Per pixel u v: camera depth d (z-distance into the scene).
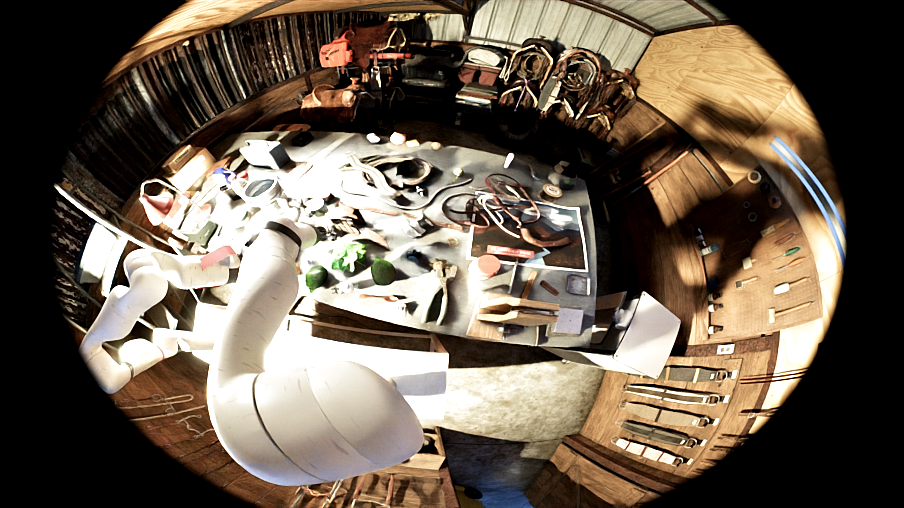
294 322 1.269
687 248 1.011
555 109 2.679
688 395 0.369
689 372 0.496
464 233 0.745
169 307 0.664
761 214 0.378
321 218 0.718
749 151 0.388
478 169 0.927
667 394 0.514
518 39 1.620
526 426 0.964
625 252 1.738
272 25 0.492
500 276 0.676
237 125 1.052
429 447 0.733
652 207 1.480
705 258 0.806
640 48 0.998
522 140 2.330
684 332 0.760
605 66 1.603
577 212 0.847
